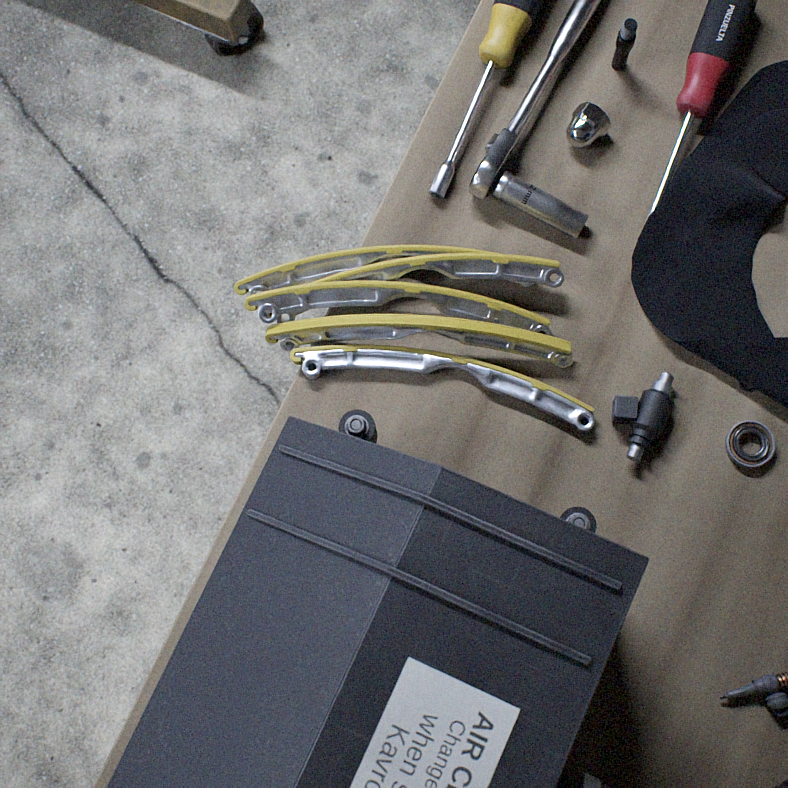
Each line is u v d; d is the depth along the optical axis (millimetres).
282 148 1761
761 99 819
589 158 815
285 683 598
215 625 636
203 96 1786
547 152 817
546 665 580
